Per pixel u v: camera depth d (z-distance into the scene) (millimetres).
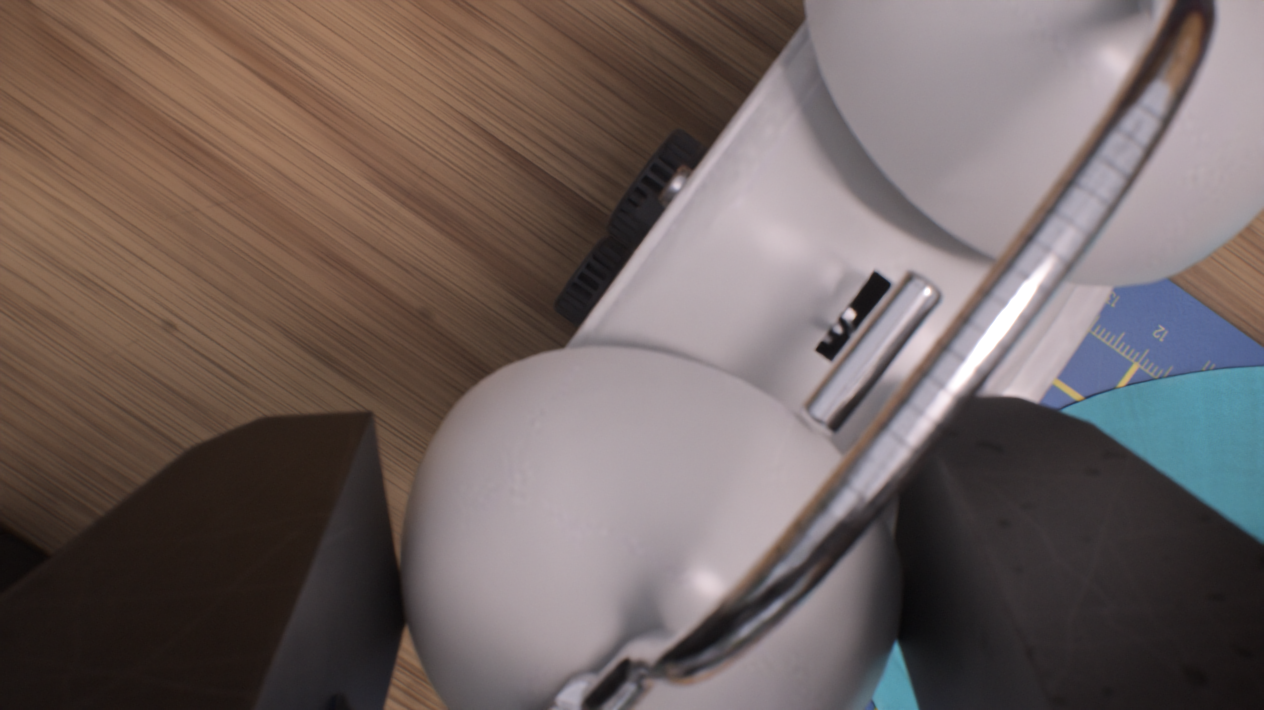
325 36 226
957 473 88
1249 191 91
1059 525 82
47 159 230
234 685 69
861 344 92
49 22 227
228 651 72
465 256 230
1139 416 226
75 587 78
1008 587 75
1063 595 75
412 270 231
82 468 237
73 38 227
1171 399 226
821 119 106
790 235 106
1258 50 85
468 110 227
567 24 225
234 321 233
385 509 102
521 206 229
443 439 104
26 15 226
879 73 91
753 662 90
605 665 91
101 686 69
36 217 231
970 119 87
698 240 106
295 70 227
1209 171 87
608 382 96
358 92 227
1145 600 74
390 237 230
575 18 225
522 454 94
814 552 66
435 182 229
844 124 106
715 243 106
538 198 229
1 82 228
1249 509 228
